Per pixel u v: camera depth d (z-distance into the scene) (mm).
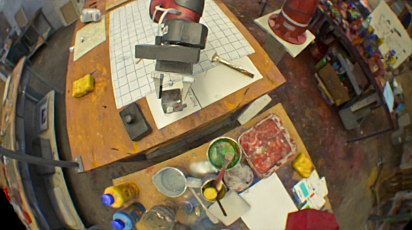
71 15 1706
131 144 390
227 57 545
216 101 472
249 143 534
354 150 1210
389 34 823
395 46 777
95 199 828
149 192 425
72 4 1576
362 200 863
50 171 599
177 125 430
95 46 535
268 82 516
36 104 908
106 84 464
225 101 474
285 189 458
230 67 510
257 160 508
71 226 427
